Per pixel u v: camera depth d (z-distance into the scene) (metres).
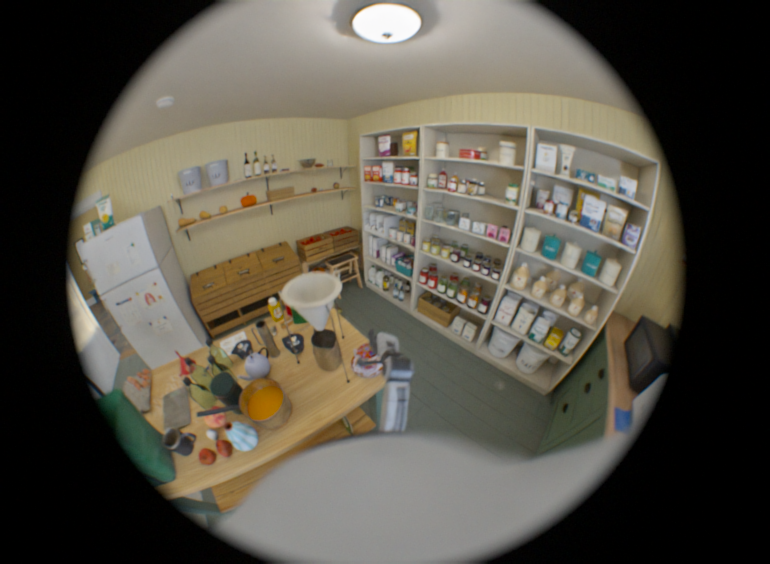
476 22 0.385
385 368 0.481
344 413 0.656
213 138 1.553
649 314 0.615
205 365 0.742
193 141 1.401
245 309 2.488
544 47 0.366
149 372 0.566
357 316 2.434
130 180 1.002
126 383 0.445
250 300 2.167
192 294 1.668
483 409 1.310
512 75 0.763
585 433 0.469
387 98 1.655
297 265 2.545
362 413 1.184
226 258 2.211
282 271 2.362
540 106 0.917
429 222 1.775
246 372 0.693
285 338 0.895
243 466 0.394
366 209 2.477
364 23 0.439
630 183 0.491
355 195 3.090
